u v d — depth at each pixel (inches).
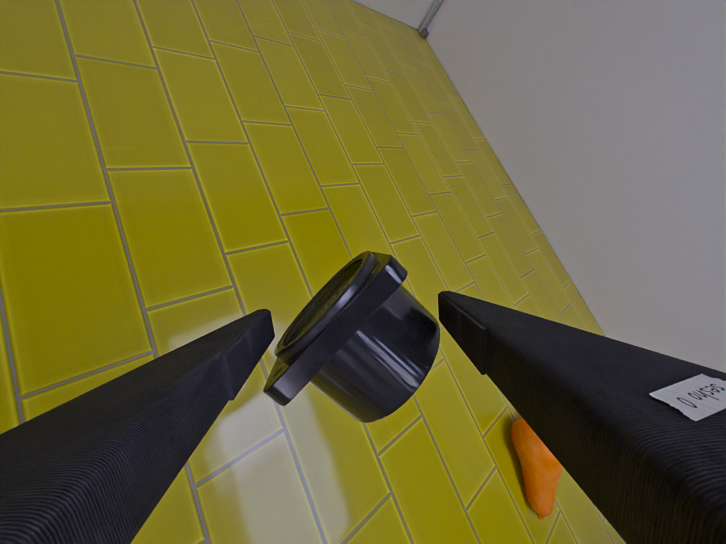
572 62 22.50
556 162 25.17
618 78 20.64
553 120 24.54
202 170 12.05
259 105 15.22
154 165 11.10
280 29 18.91
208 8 16.18
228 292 10.64
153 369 2.36
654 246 21.41
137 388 2.06
